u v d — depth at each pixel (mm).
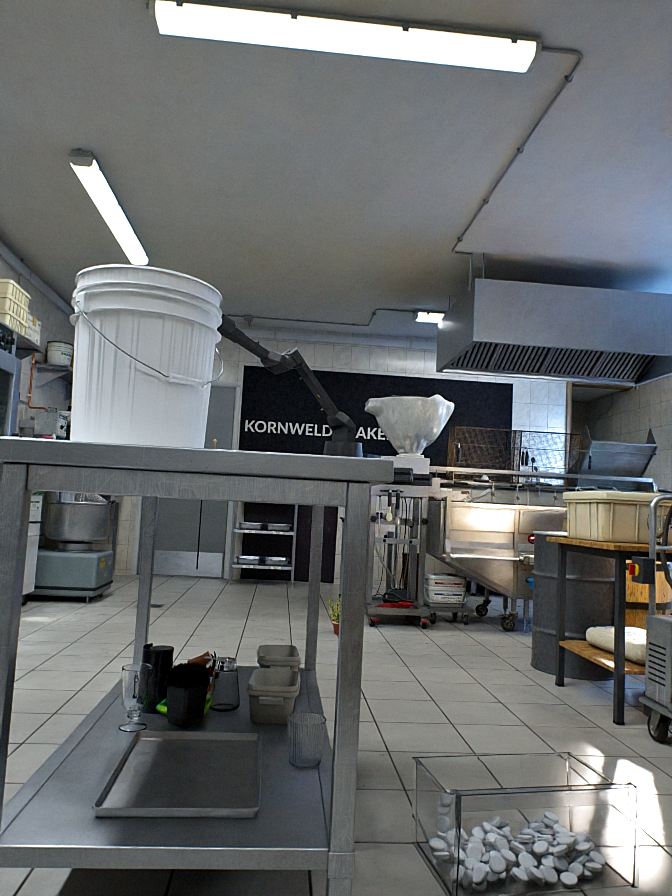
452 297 5854
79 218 4587
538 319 4730
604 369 5795
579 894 1417
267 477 1143
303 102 3136
